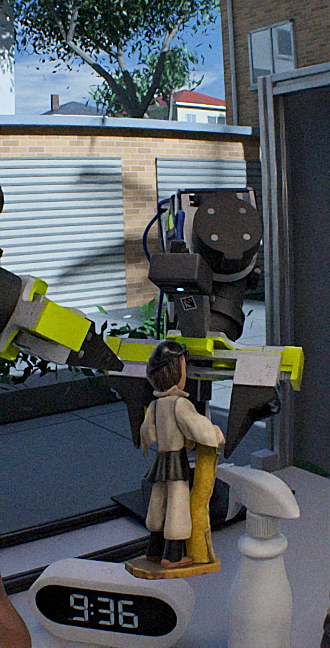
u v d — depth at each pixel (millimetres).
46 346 478
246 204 607
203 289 568
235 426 579
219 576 910
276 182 1212
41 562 964
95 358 523
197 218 598
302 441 1343
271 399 577
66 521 1062
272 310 1273
